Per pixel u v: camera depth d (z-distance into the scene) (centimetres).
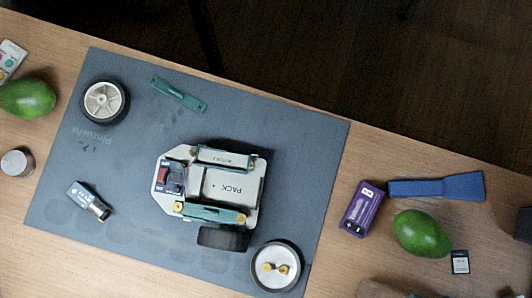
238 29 155.9
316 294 66.9
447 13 156.9
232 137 70.3
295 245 67.7
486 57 154.4
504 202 69.0
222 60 154.2
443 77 153.3
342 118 71.0
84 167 69.5
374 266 67.5
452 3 157.5
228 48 154.8
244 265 67.2
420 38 155.4
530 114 151.2
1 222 68.5
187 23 156.3
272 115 70.8
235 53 154.6
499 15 156.8
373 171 69.7
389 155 70.1
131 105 71.1
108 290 66.9
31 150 70.2
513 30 155.9
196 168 66.0
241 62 154.1
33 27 73.4
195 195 65.4
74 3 157.4
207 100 71.2
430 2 157.5
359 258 67.7
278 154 69.9
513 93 152.4
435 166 69.9
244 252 62.1
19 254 67.7
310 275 67.3
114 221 68.3
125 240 67.8
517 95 152.3
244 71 153.6
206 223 68.2
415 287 67.0
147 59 72.6
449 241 64.6
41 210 68.5
